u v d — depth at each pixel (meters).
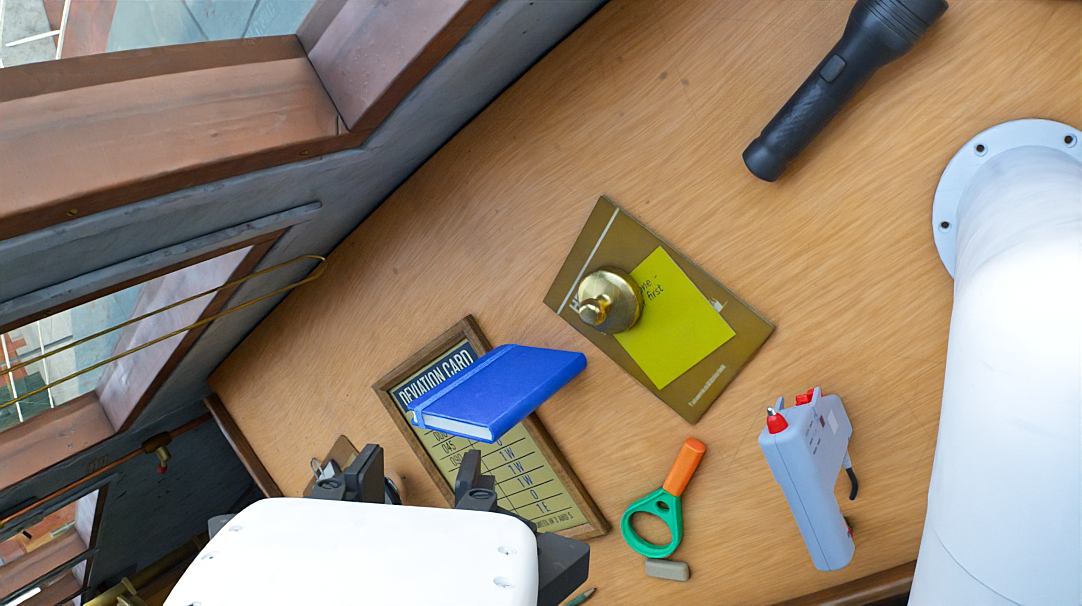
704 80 0.451
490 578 0.167
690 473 0.555
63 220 0.307
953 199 0.372
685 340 0.523
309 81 0.436
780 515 0.531
